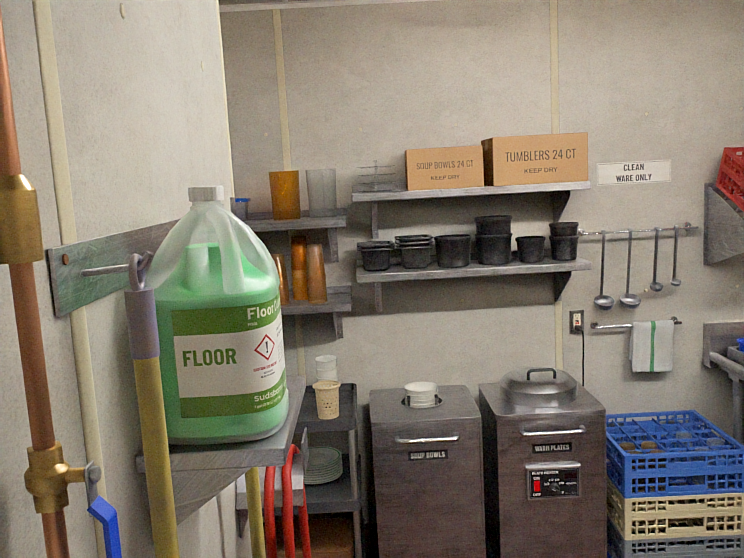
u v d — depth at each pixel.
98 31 0.767
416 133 3.222
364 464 3.449
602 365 3.394
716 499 2.884
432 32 3.158
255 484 1.214
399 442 2.796
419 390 3.105
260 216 3.252
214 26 1.414
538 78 3.194
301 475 1.376
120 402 0.770
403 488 2.883
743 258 3.328
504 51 3.175
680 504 2.891
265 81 3.178
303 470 1.384
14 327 0.549
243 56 3.161
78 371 0.661
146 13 0.950
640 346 3.304
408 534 2.913
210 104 1.333
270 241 3.283
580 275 3.329
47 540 0.526
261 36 3.150
